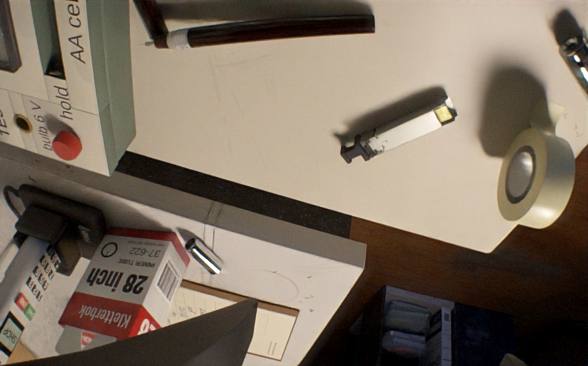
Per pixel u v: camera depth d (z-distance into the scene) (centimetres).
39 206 35.9
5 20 17.1
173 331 5.4
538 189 19.2
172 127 27.6
